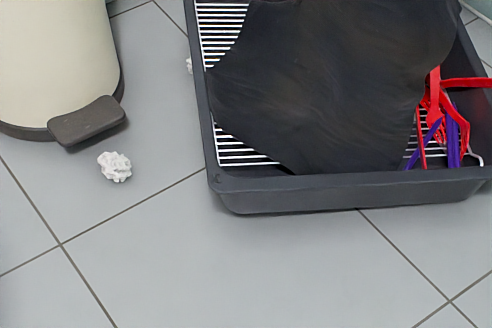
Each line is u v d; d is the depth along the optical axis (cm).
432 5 83.3
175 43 96.5
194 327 70.7
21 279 73.5
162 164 83.5
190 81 92.1
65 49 75.0
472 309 72.9
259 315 71.7
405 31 85.2
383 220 79.4
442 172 71.3
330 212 79.9
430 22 83.3
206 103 73.2
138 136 86.1
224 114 80.9
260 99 83.2
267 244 77.0
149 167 83.2
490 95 79.3
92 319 71.0
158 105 89.3
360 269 75.4
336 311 72.2
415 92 84.2
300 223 78.8
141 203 79.9
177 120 87.9
